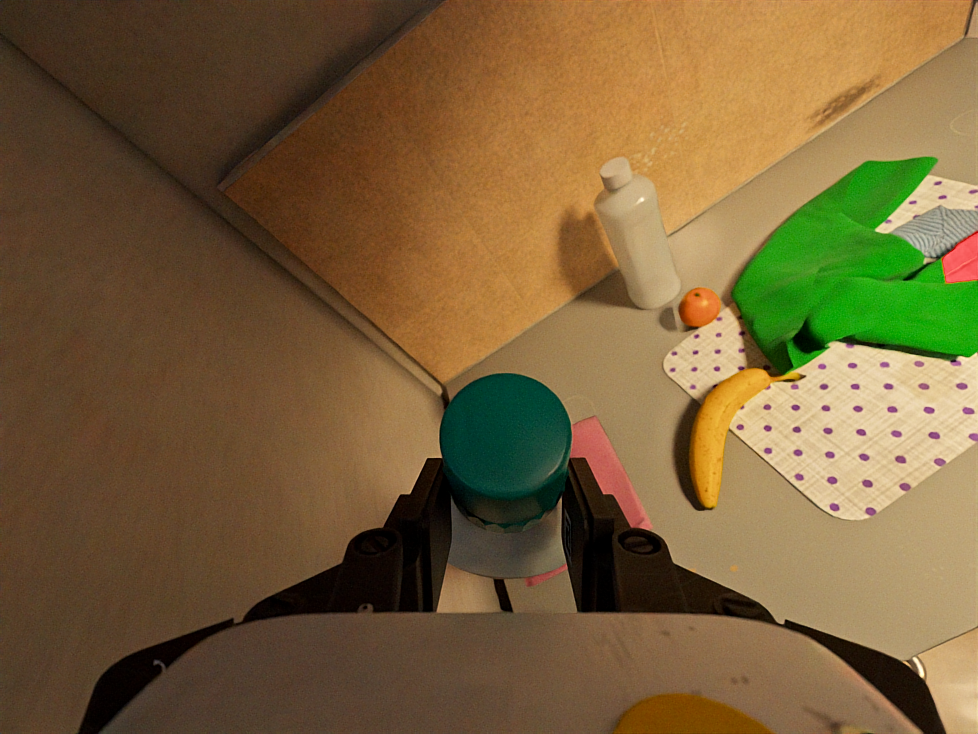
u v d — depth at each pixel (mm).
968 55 569
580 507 105
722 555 405
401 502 122
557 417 99
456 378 736
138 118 398
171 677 53
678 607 73
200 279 379
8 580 169
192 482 262
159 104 396
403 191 504
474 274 611
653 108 527
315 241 512
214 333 355
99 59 364
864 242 459
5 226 250
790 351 473
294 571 290
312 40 399
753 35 504
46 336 235
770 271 516
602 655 54
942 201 479
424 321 640
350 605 74
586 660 53
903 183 500
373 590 78
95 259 293
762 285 509
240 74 399
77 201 308
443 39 418
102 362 256
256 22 379
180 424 278
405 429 571
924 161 494
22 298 236
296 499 329
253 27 380
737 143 597
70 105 359
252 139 436
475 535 153
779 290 487
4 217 253
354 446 441
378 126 451
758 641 57
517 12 421
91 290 277
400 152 474
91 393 239
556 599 459
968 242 424
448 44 422
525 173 534
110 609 192
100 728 60
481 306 653
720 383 467
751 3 479
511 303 667
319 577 90
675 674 51
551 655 54
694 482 434
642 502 469
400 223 528
